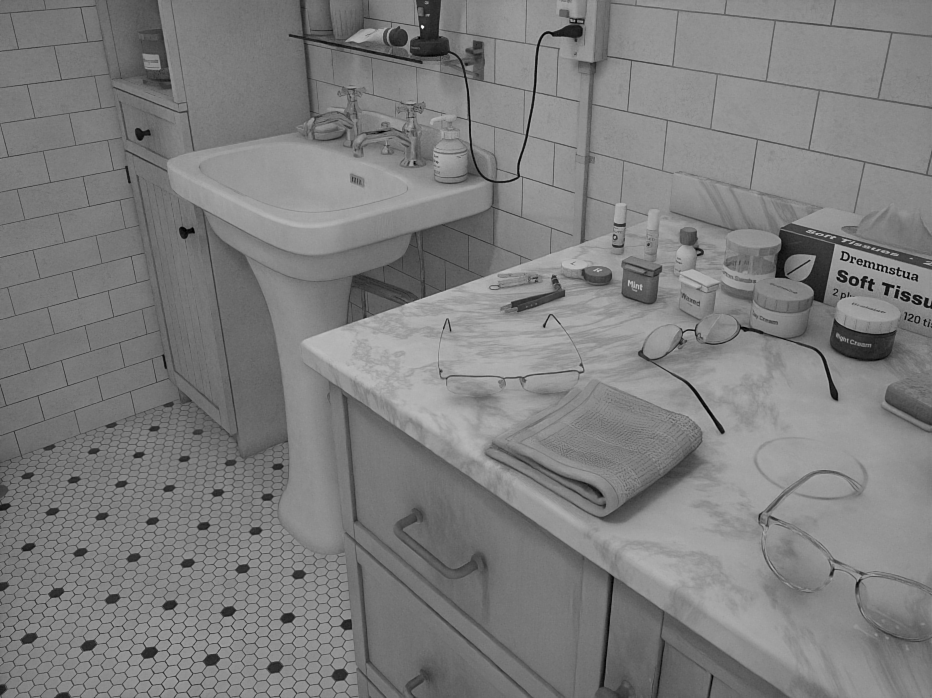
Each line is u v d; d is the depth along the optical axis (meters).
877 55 1.024
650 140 1.315
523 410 0.809
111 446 2.297
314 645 1.682
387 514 0.975
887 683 0.527
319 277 1.516
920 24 0.978
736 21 1.148
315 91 1.999
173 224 2.052
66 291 2.189
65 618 1.751
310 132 1.720
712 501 0.686
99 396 2.347
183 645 1.685
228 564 1.888
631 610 0.686
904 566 0.618
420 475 0.889
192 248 1.993
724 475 0.716
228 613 1.759
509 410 0.809
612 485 0.658
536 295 1.019
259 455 2.254
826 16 1.055
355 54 1.832
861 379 0.854
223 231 1.656
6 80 1.936
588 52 1.309
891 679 0.530
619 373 0.869
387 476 0.946
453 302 1.023
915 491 0.695
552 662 0.808
